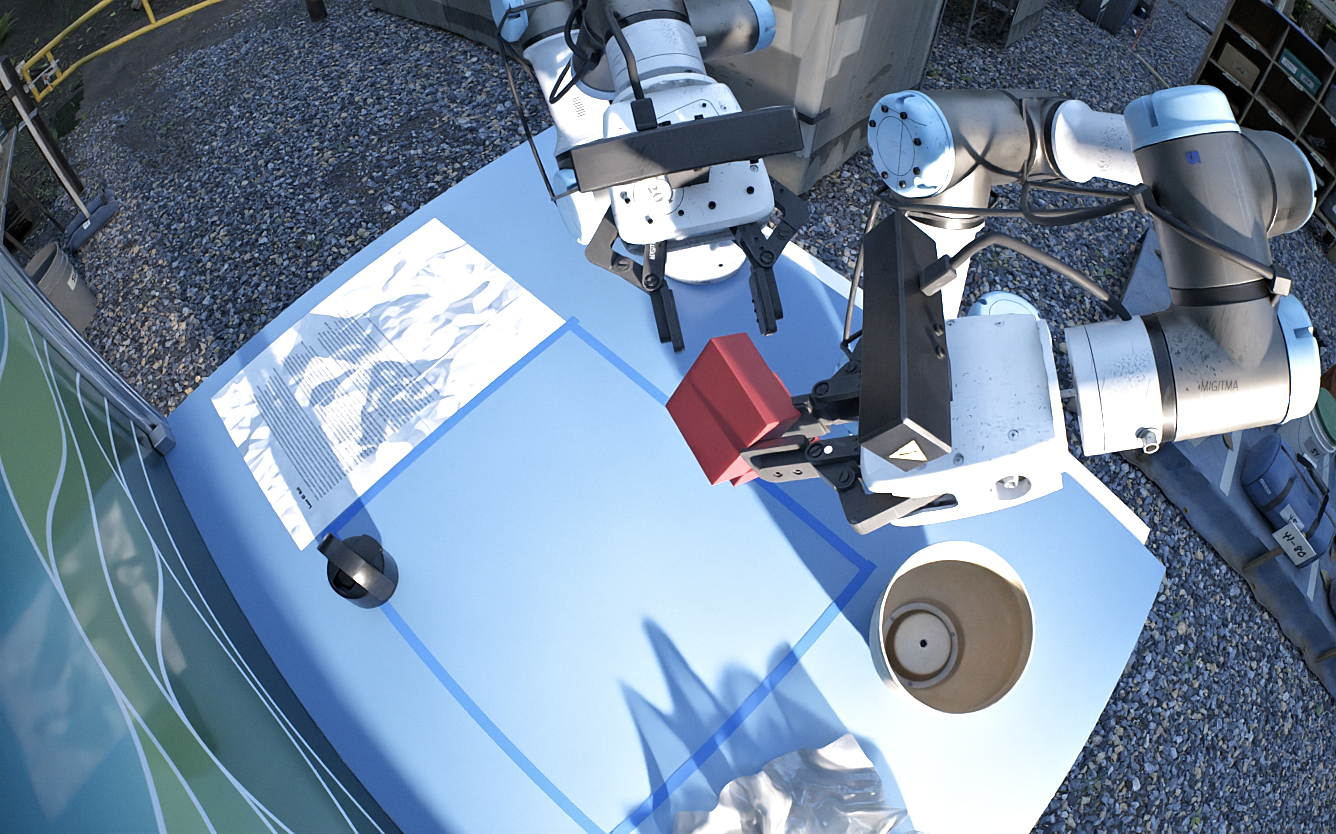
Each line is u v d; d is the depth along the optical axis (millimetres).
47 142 2000
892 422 224
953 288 443
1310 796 990
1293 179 179
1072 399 1686
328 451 703
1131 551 637
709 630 614
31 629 225
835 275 826
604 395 736
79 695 235
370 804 509
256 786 357
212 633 493
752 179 372
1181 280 207
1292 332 170
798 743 560
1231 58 2124
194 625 467
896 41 1780
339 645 600
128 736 257
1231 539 1421
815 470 338
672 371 751
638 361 757
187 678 385
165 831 222
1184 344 208
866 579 635
